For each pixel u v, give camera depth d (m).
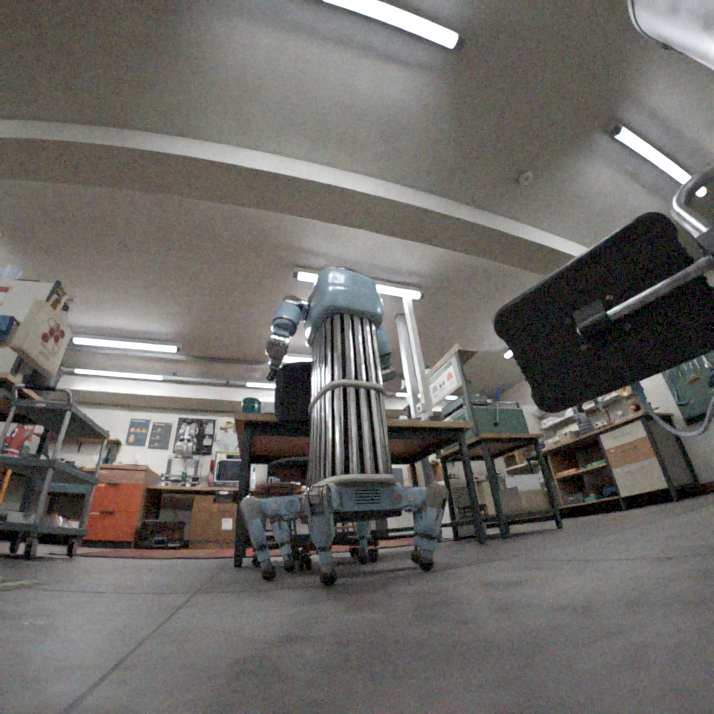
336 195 1.977
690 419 2.864
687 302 0.334
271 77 1.511
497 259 2.553
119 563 1.389
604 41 1.344
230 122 1.695
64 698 0.178
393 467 5.272
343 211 2.087
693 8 0.231
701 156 1.882
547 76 1.536
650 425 2.891
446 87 1.607
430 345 4.130
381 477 0.985
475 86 1.601
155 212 2.157
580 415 3.632
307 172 1.897
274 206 2.008
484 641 0.303
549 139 1.870
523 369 0.505
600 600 0.366
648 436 2.785
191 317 3.272
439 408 5.558
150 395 4.208
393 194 2.062
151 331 3.418
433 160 2.004
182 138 1.721
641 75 1.472
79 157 1.538
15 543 1.471
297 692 0.225
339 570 1.102
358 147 1.904
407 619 0.423
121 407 4.408
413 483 2.594
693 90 1.494
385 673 0.253
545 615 0.354
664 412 3.145
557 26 1.309
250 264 2.710
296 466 1.433
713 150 1.828
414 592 0.611
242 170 1.770
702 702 0.124
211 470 4.081
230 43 1.344
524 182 2.121
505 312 0.510
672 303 0.346
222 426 4.740
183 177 1.758
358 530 1.327
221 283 2.879
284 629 0.406
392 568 1.048
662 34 0.302
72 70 1.294
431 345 4.132
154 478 3.855
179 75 1.436
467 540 2.239
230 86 1.525
